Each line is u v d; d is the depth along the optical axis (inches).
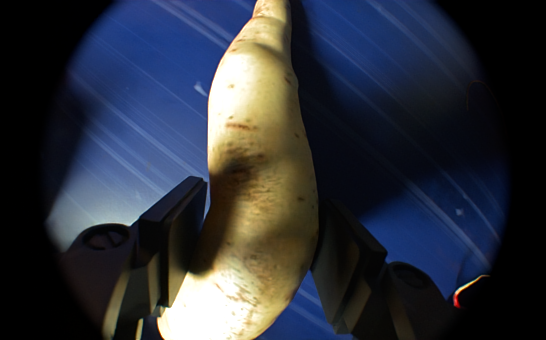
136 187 4.01
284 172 2.64
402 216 4.55
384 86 4.46
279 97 2.80
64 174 3.85
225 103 2.78
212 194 2.89
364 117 4.43
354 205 4.44
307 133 4.32
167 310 2.87
